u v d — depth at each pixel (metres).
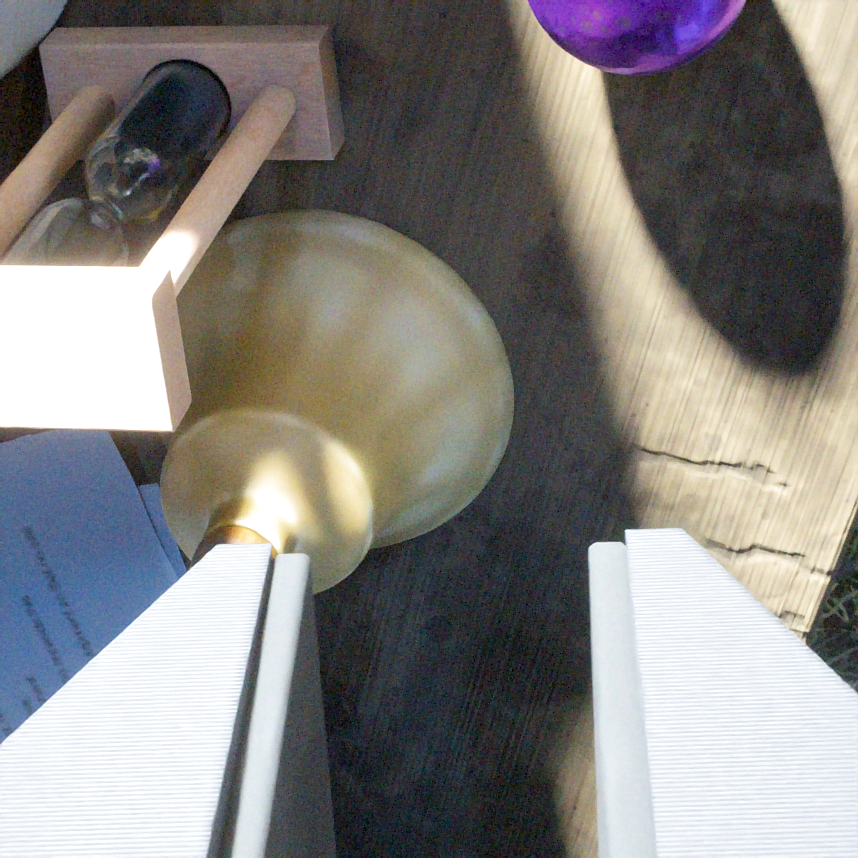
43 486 0.544
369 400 0.487
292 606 0.126
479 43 0.481
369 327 0.496
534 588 0.545
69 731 0.114
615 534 0.533
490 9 0.477
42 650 0.567
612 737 0.113
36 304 0.389
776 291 0.495
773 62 0.471
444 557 0.545
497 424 0.517
